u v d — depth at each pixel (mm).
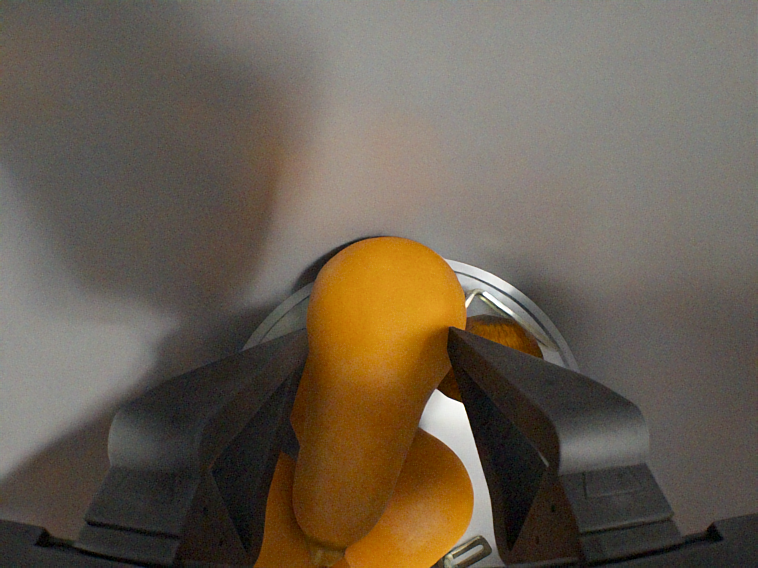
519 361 103
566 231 144
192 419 72
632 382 183
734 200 85
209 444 73
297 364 132
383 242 153
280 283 184
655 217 110
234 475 101
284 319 221
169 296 112
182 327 134
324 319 145
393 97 79
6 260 54
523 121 90
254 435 110
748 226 88
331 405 128
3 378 67
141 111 54
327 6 51
